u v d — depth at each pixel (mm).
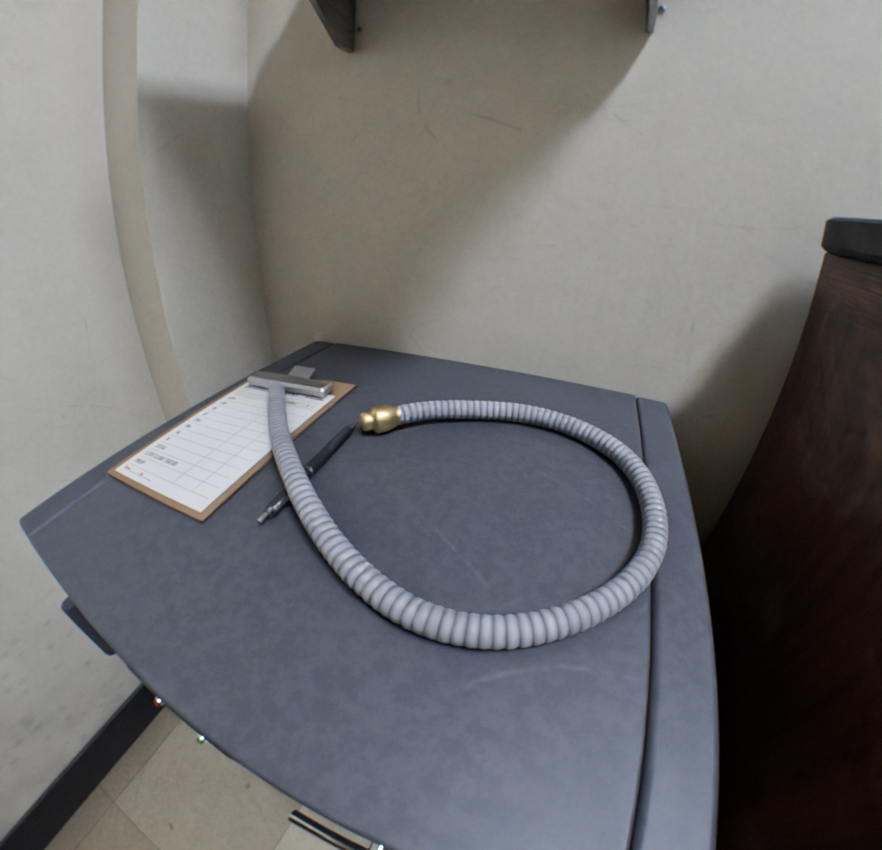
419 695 149
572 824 98
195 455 293
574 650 168
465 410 349
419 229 430
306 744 125
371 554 221
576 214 360
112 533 211
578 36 263
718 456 420
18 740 264
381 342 528
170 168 351
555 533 239
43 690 323
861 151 202
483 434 342
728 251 316
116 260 396
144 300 419
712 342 365
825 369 251
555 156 338
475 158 367
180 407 498
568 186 349
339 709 140
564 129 320
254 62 375
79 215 325
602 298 393
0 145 200
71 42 210
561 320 423
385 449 318
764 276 310
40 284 305
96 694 414
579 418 371
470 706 145
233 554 212
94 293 379
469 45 302
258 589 192
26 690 297
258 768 112
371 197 430
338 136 402
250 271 529
